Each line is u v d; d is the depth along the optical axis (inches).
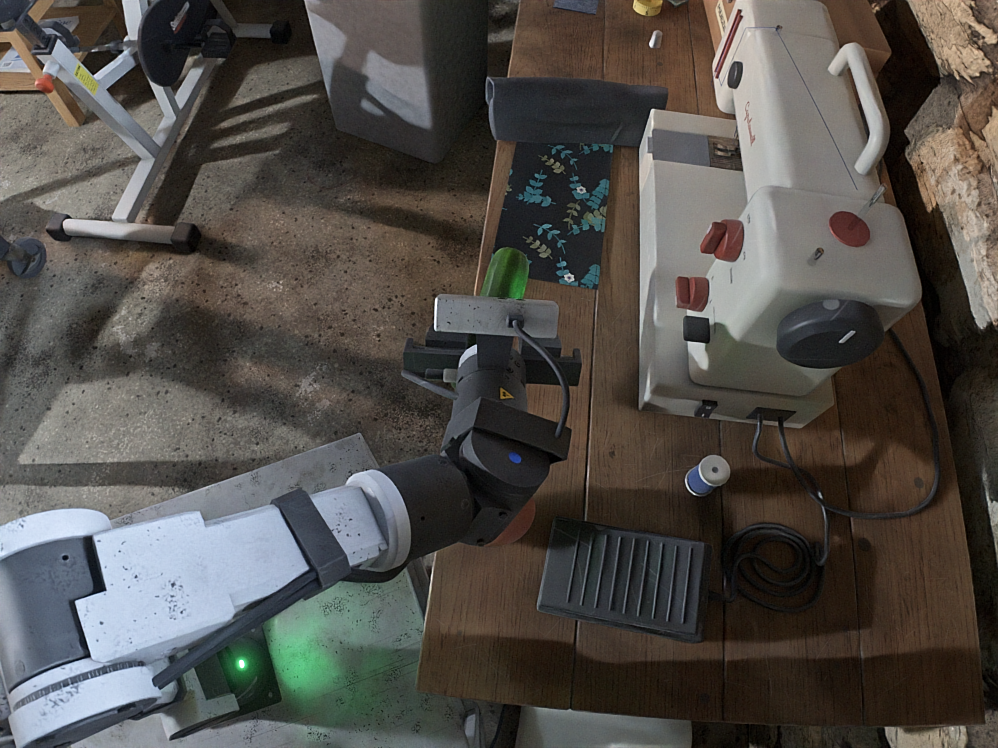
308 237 64.28
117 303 60.33
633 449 23.98
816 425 24.55
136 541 9.86
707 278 20.68
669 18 36.30
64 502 51.16
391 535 12.53
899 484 23.46
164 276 61.85
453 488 13.78
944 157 28.98
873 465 23.81
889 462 23.87
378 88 61.57
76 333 58.70
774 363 19.46
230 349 58.27
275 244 63.82
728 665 20.48
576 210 29.01
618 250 28.18
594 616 20.21
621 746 41.25
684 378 22.12
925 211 30.47
